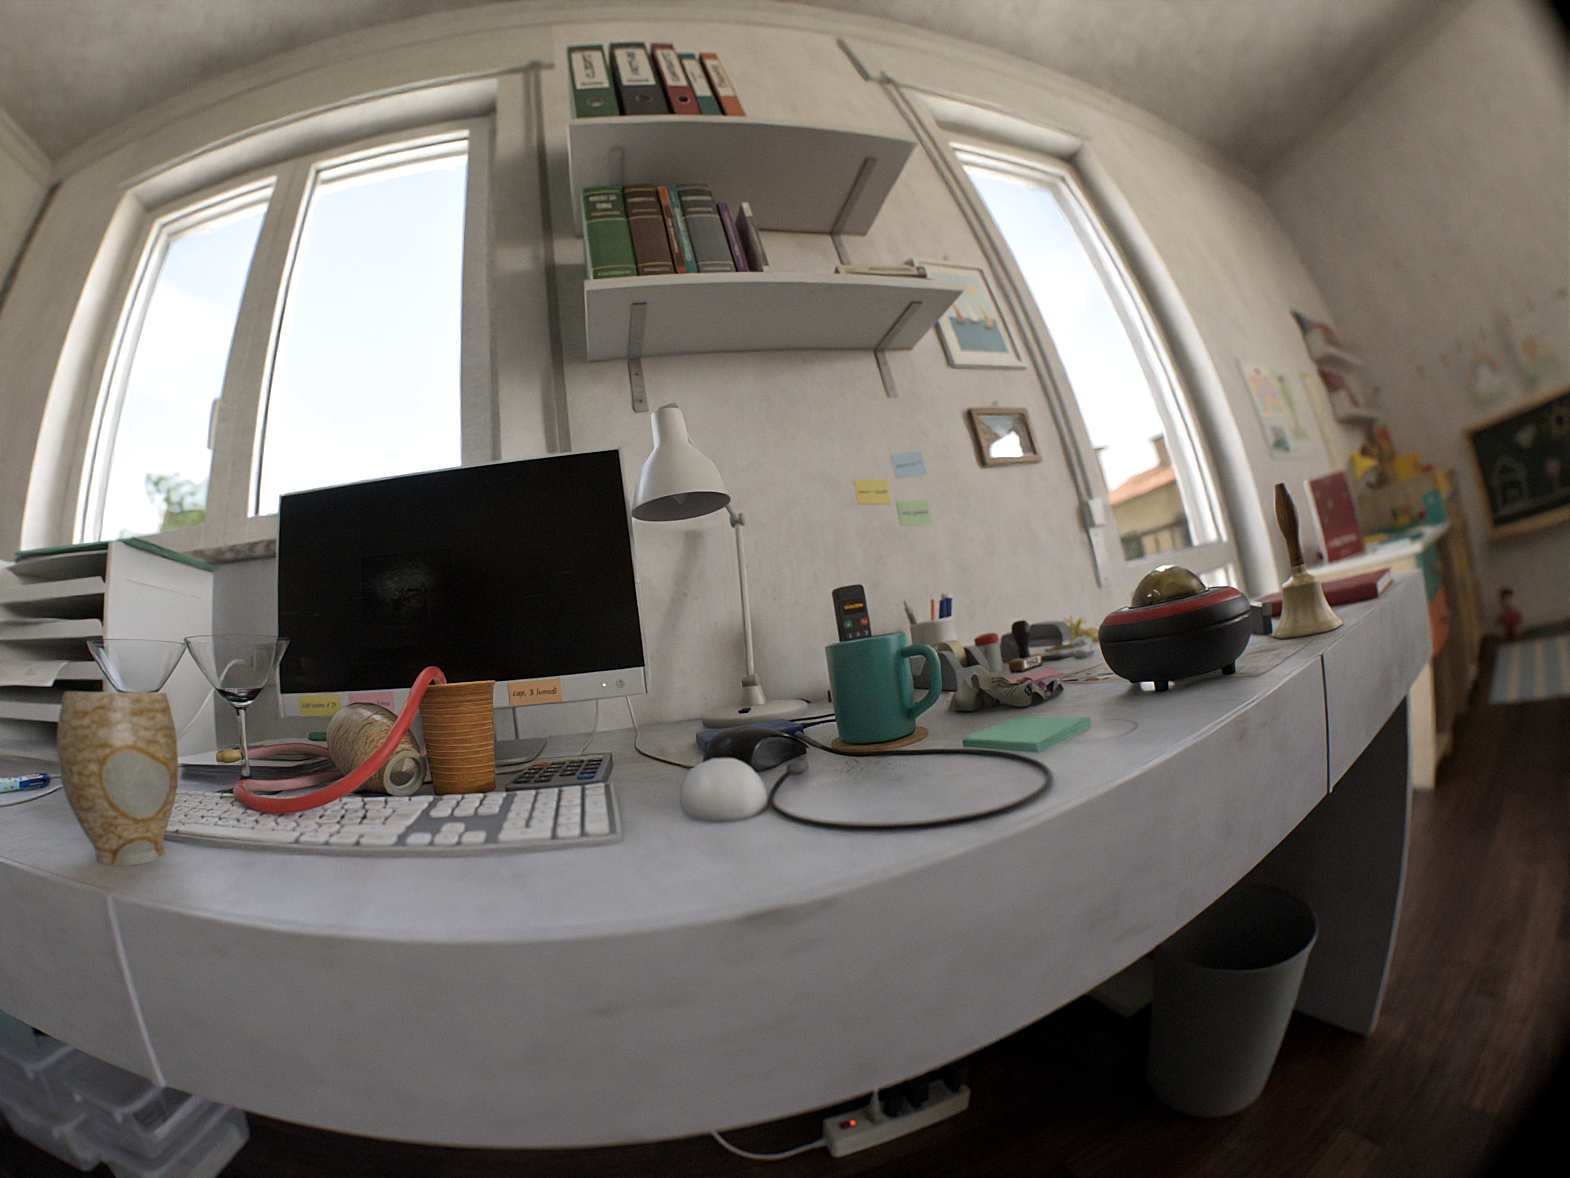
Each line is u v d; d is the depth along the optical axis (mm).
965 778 284
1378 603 222
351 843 292
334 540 721
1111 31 1065
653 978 178
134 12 843
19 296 1098
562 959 180
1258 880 428
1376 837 232
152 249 1274
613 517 726
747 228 857
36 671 466
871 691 431
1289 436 1042
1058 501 959
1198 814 186
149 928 171
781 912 185
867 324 930
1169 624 295
